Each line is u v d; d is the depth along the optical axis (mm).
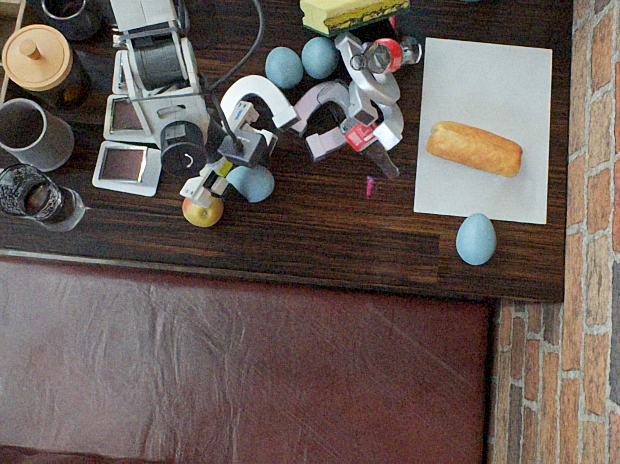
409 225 953
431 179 964
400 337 1224
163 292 1234
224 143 823
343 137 953
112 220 949
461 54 997
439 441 1195
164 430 1189
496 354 1244
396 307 1232
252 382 1207
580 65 965
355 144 916
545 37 1004
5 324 1221
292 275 940
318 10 899
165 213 952
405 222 953
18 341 1217
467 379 1212
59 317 1225
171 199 955
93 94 981
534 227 954
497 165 922
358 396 1209
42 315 1225
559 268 945
